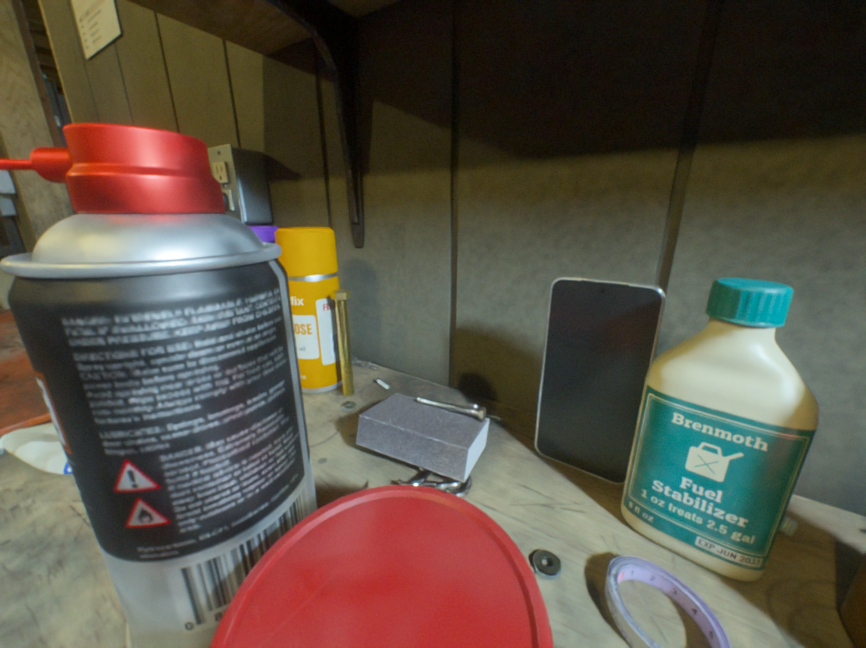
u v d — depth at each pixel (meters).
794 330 0.247
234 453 0.142
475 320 0.390
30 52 1.447
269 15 0.371
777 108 0.225
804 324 0.243
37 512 0.247
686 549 0.211
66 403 0.119
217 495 0.141
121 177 0.119
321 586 0.129
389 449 0.280
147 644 0.155
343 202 0.456
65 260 0.112
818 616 0.184
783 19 0.214
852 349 0.233
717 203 0.252
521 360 0.370
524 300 0.352
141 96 0.684
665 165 0.263
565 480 0.278
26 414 0.414
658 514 0.217
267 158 0.519
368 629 0.116
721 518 0.195
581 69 0.278
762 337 0.176
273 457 0.158
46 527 0.235
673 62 0.247
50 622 0.180
